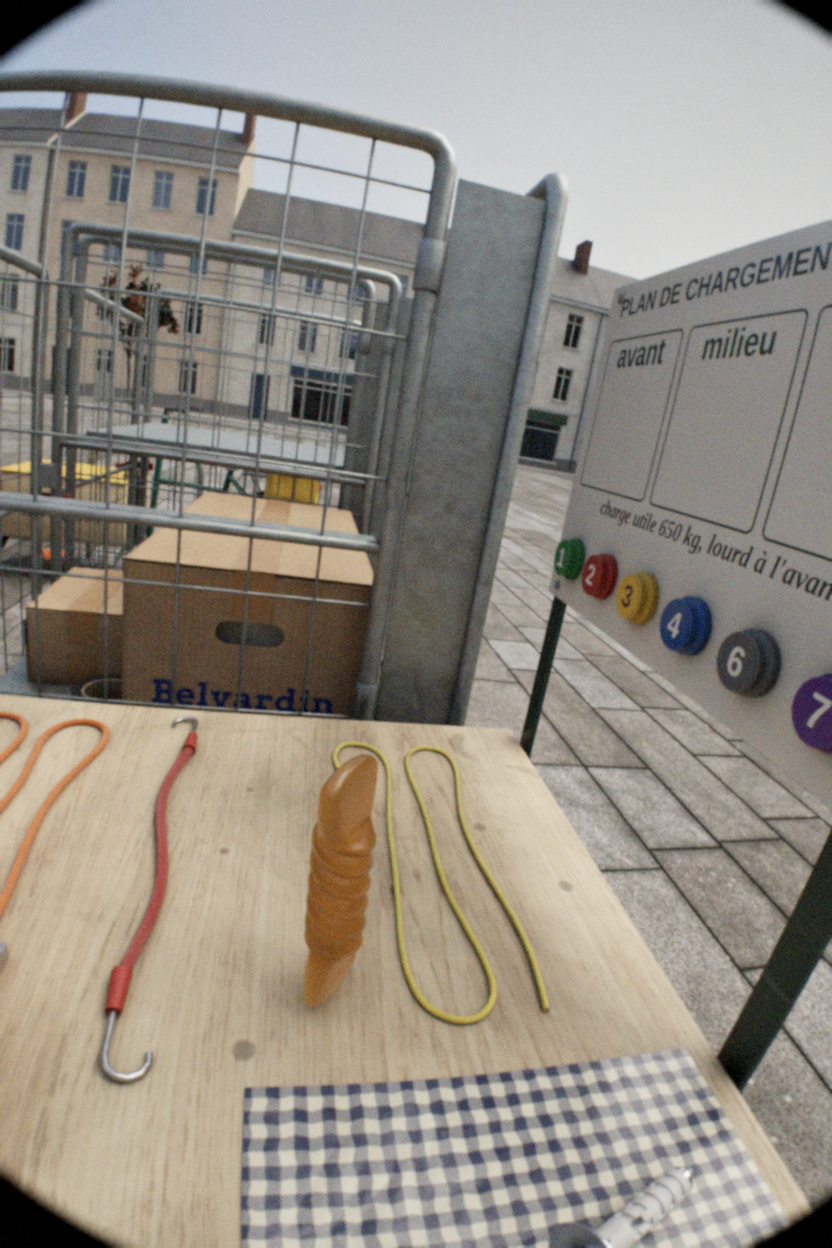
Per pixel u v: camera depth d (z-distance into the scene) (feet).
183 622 2.427
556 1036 1.085
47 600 3.332
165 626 2.419
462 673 2.536
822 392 1.028
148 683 2.479
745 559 1.198
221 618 2.452
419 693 2.556
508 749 2.143
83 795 1.508
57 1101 0.799
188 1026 0.980
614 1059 1.047
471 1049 1.036
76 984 1.005
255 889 1.324
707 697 1.271
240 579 2.414
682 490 1.423
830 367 1.011
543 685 2.113
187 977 1.075
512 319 2.149
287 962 1.154
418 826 1.643
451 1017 1.082
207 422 4.387
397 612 2.421
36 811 1.411
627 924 1.404
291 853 1.457
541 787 1.938
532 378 2.204
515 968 1.233
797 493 1.076
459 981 1.180
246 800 1.622
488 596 2.445
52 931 1.100
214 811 1.554
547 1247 0.721
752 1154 0.878
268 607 2.472
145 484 6.501
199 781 1.664
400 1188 0.786
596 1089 0.984
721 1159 0.867
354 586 2.517
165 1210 0.689
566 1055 1.048
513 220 2.039
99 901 1.198
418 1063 0.994
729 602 1.233
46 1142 0.731
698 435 1.379
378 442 4.372
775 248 1.152
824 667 0.985
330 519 3.892
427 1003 1.104
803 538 1.055
